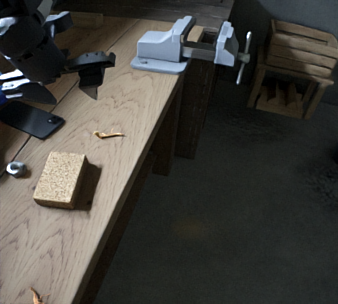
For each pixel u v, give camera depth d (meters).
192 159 1.671
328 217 1.434
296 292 1.153
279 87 2.108
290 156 1.718
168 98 0.688
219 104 2.006
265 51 1.702
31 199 0.491
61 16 0.366
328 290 1.147
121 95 0.687
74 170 0.504
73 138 0.592
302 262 1.261
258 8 1.645
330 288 1.153
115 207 0.493
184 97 1.320
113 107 0.658
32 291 0.379
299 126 1.901
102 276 1.035
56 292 0.382
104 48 0.839
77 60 0.372
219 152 1.717
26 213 0.472
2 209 0.473
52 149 0.570
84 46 0.847
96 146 0.580
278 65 1.662
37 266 0.409
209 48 0.742
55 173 0.498
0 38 0.270
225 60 0.729
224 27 0.709
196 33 0.930
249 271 1.238
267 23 1.718
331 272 1.213
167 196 1.507
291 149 1.756
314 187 1.567
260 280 1.205
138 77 0.739
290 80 2.036
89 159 0.557
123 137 0.598
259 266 1.254
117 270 1.227
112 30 0.927
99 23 0.931
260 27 1.757
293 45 1.523
